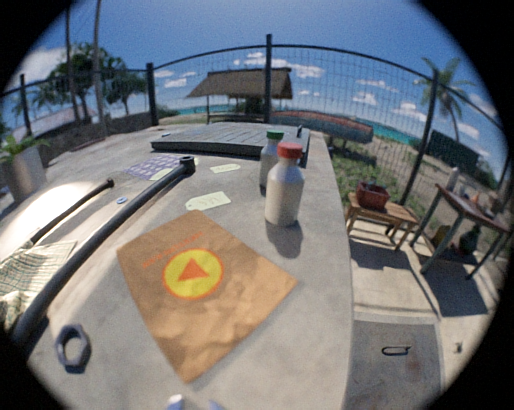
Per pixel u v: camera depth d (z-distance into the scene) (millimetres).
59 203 350
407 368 301
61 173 622
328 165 571
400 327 465
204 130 903
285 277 203
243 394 95
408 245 1440
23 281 123
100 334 119
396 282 1091
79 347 95
